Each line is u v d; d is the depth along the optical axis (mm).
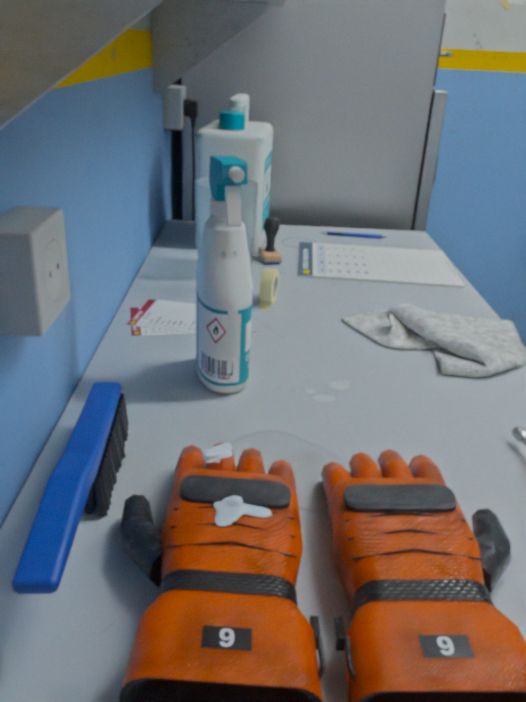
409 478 538
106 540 521
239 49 1375
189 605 395
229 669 357
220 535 456
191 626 381
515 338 919
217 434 669
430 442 673
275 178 1496
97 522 540
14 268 473
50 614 453
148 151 1186
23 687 401
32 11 255
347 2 1334
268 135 1213
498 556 477
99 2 254
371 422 704
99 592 472
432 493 503
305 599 475
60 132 653
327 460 636
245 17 1141
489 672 361
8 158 520
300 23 1352
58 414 689
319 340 893
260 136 1145
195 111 1364
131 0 253
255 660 364
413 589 419
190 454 567
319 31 1359
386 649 375
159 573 461
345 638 389
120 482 590
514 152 2208
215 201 679
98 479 530
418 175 1490
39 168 595
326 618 460
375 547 455
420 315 892
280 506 488
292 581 437
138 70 1055
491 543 485
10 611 453
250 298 708
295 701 389
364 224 1543
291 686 351
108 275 900
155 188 1287
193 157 1420
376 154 1470
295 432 679
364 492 505
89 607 460
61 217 532
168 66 1177
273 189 1507
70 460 510
